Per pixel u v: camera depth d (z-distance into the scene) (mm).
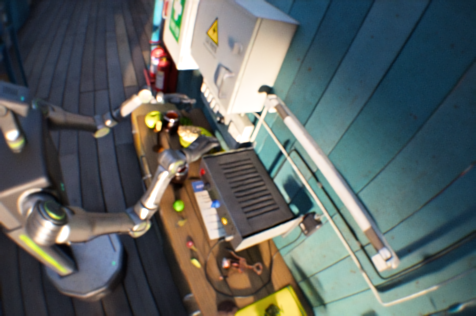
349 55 569
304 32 685
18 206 525
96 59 3050
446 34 342
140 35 3849
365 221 545
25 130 622
